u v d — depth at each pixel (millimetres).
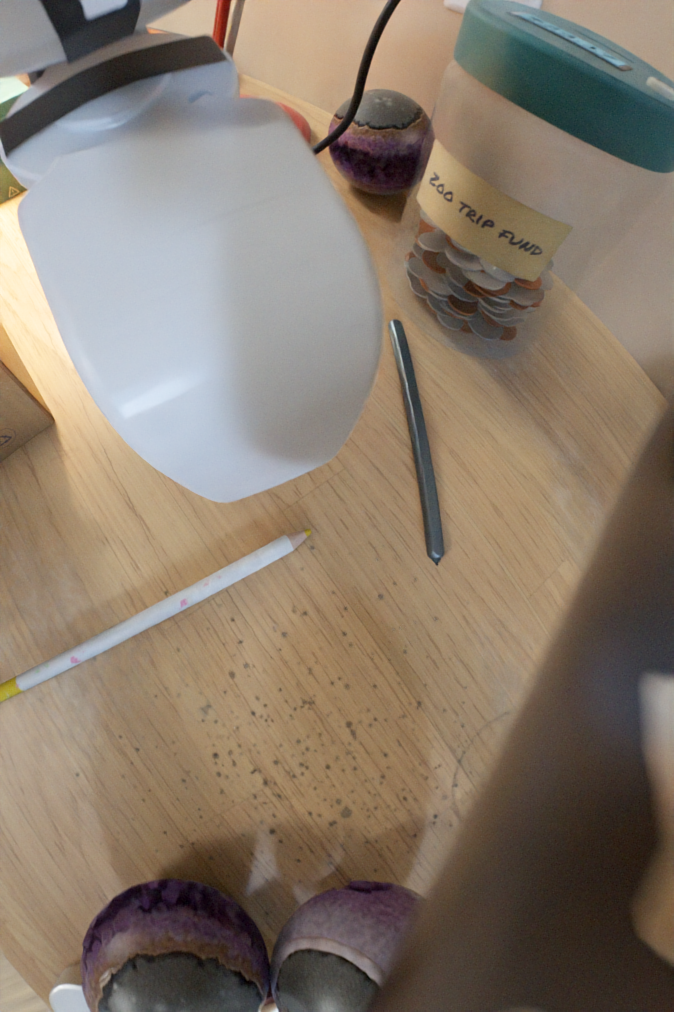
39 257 60
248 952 111
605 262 193
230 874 161
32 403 197
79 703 186
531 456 200
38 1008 249
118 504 208
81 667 190
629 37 80
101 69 63
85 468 214
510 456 201
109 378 60
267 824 167
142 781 175
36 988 144
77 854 167
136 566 200
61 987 130
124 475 212
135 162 58
